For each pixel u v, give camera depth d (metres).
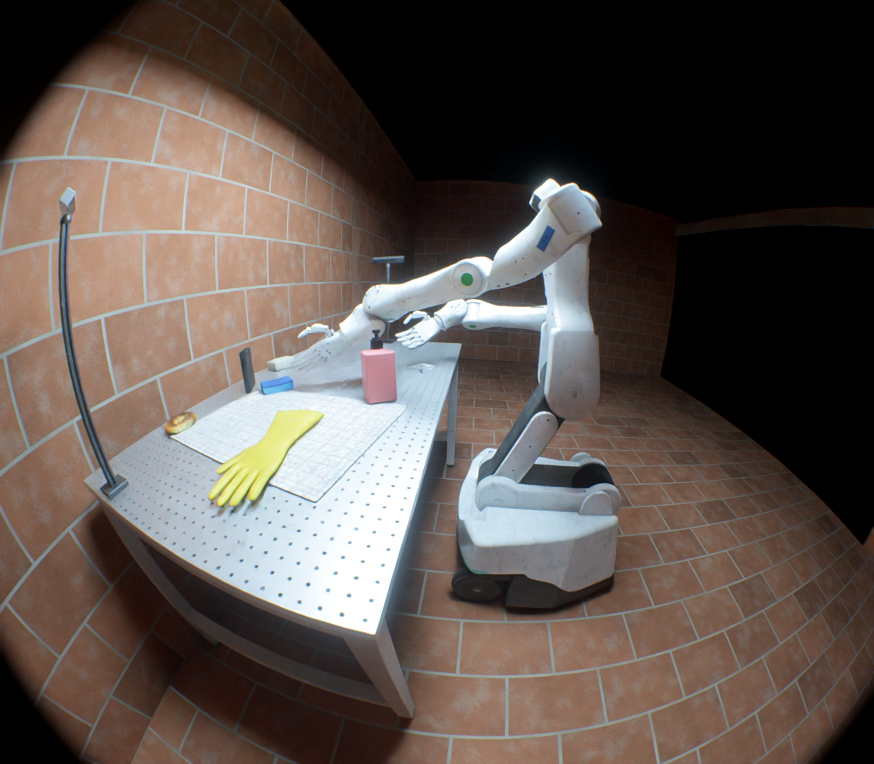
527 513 0.883
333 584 0.275
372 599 0.266
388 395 0.746
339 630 0.236
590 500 0.837
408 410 0.721
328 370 1.028
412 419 0.675
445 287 0.648
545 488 0.899
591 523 0.825
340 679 0.480
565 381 0.741
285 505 0.383
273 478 0.432
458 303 1.056
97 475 0.316
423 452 0.547
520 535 0.796
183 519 0.307
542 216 0.472
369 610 0.251
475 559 0.802
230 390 0.819
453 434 1.678
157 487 0.351
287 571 0.279
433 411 0.720
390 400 0.753
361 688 0.467
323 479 0.445
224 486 0.374
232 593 0.274
